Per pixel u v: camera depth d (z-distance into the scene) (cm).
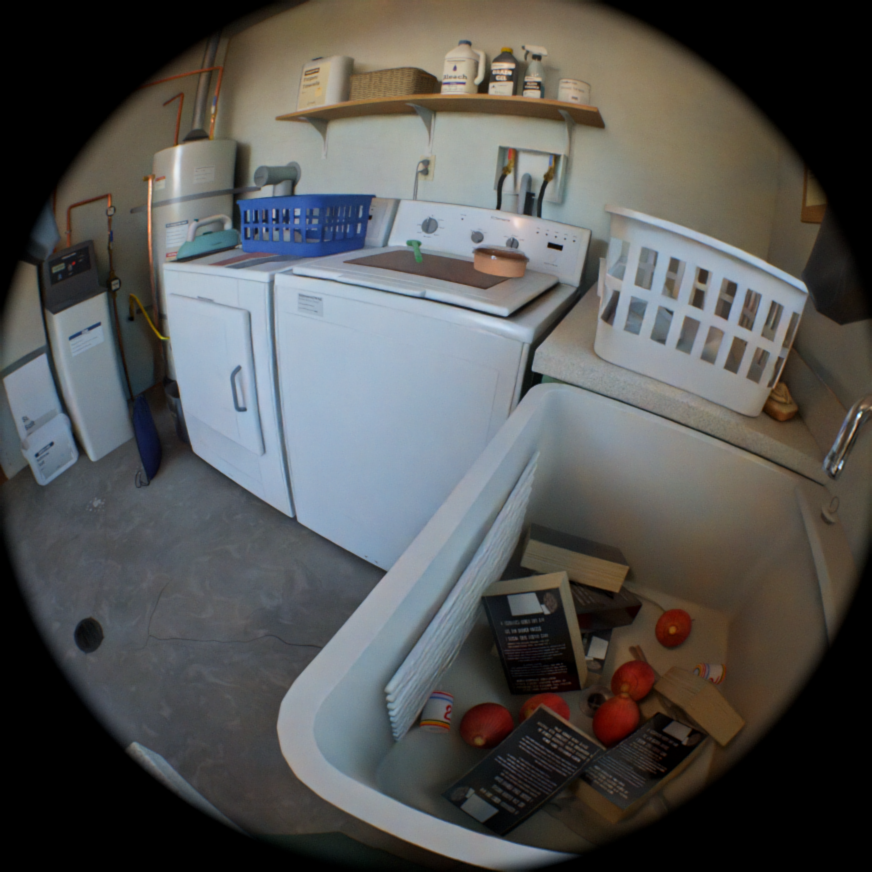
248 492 157.4
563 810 29.6
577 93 90.6
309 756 17.4
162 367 224.5
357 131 145.7
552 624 45.5
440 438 95.4
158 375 223.3
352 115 138.7
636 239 52.3
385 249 122.8
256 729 78.2
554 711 41.8
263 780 64.9
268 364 113.6
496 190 131.9
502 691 50.9
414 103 115.0
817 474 46.9
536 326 76.7
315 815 59.3
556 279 112.4
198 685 84.3
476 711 42.7
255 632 105.6
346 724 25.7
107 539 118.4
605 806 27.7
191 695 80.6
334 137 151.4
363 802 15.2
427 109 123.3
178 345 130.8
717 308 91.6
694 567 61.5
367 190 158.4
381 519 119.0
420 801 34.7
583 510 68.4
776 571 49.5
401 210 135.0
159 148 151.4
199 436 157.8
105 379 149.0
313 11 114.4
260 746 73.9
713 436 56.5
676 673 44.0
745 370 52.2
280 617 112.3
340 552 139.1
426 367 88.7
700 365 56.4
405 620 31.1
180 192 148.0
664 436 56.9
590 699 51.6
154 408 199.8
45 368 131.1
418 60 117.6
